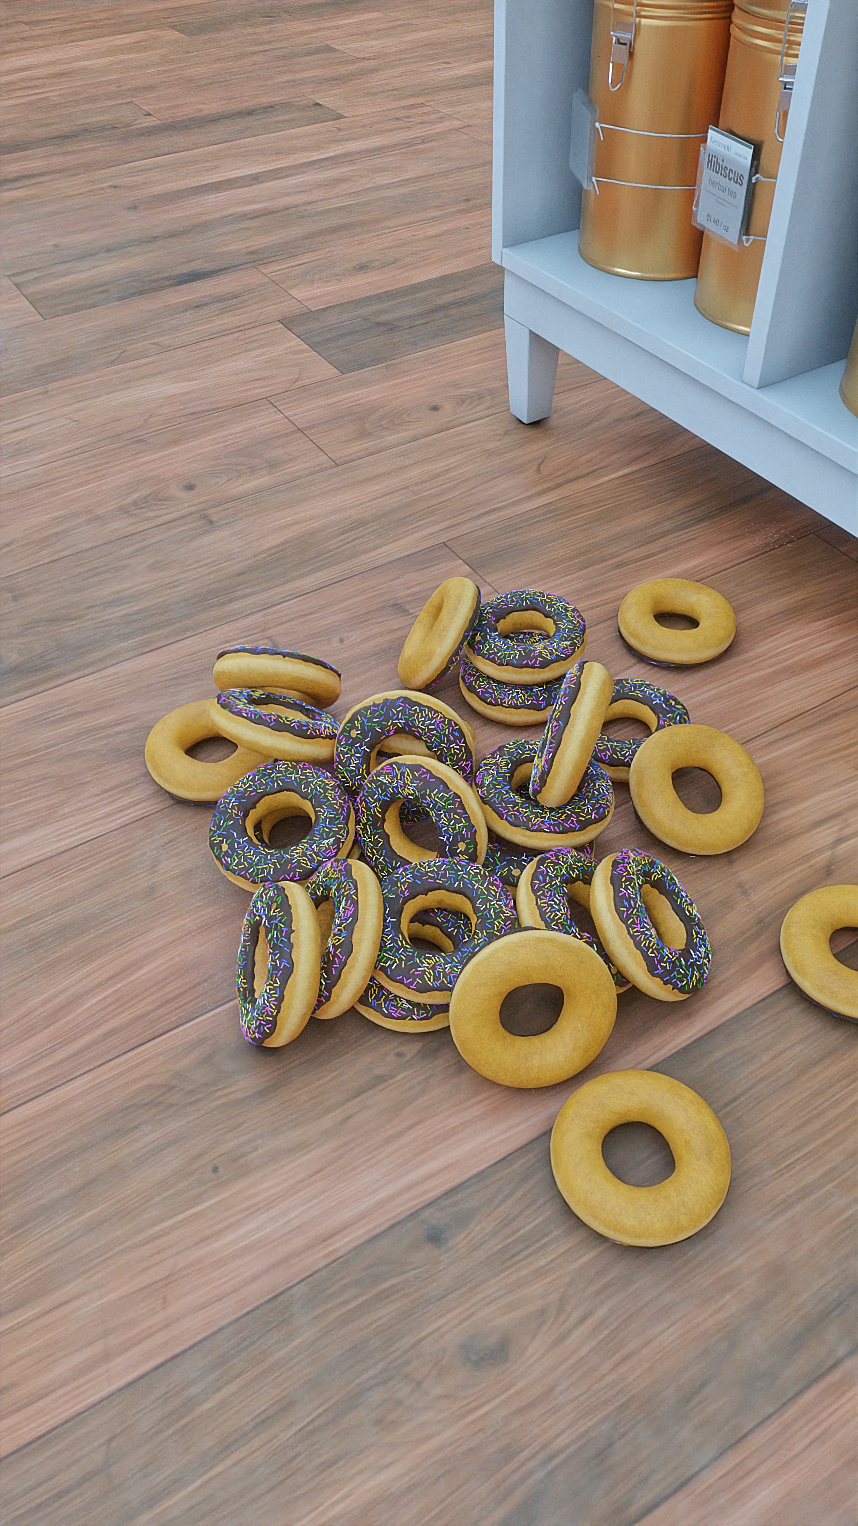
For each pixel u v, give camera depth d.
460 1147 0.677
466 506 1.173
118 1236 0.644
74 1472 0.559
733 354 0.972
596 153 1.045
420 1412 0.576
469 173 1.903
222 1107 0.700
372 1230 0.643
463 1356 0.594
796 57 0.840
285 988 0.667
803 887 0.810
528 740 0.843
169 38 2.641
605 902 0.704
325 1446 0.566
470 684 0.930
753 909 0.797
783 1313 0.605
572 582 1.075
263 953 0.734
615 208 1.056
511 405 1.286
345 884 0.702
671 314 1.032
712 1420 0.569
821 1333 0.597
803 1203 0.647
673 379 1.019
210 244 1.706
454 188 1.852
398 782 0.772
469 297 1.543
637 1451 0.560
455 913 0.760
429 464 1.234
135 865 0.840
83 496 1.206
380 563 1.105
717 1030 0.729
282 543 1.133
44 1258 0.636
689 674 0.977
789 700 0.950
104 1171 0.672
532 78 1.056
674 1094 0.662
